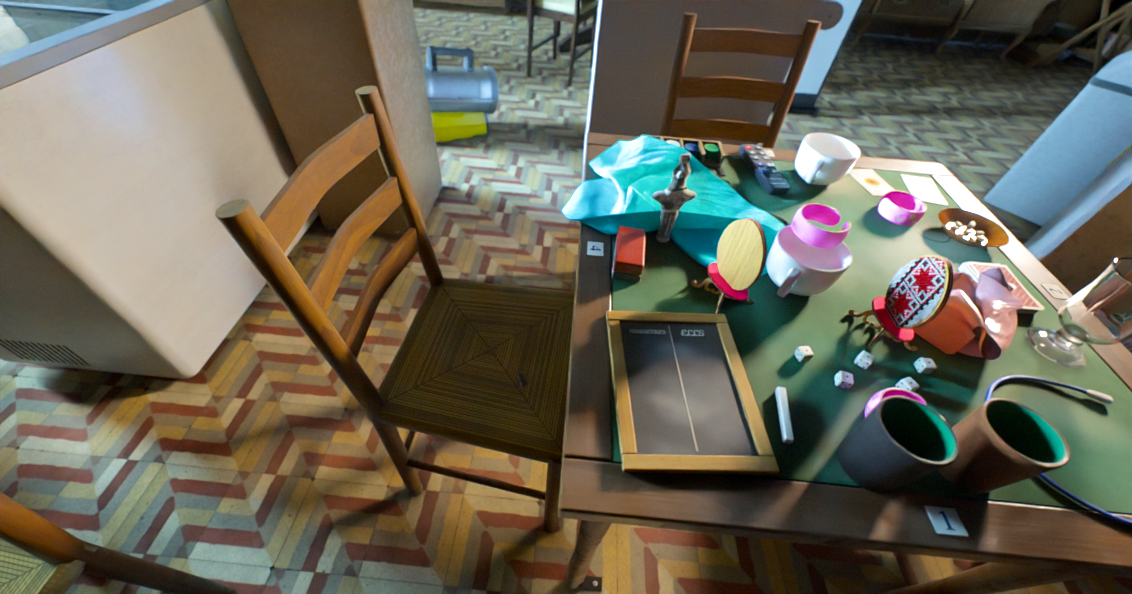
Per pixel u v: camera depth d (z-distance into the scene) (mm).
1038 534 444
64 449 1159
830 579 1045
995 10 3530
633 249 665
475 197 2035
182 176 1176
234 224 483
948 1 3547
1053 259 1379
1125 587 1067
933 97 3179
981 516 454
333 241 681
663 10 1455
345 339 698
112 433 1194
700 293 657
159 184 1114
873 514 449
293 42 1285
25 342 1186
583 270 676
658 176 827
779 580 1038
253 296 1486
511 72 3087
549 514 977
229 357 1377
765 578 1039
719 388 536
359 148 715
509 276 1690
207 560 1006
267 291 1574
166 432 1204
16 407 1231
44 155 869
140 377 1315
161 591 797
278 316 1499
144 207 1081
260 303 1534
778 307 645
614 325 591
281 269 543
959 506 460
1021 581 663
